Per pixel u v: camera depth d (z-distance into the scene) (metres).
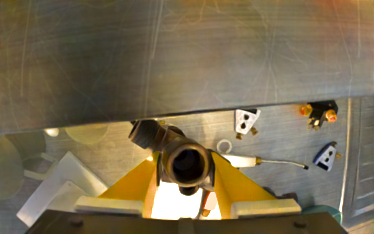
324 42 0.106
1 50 0.092
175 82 0.102
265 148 0.563
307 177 0.587
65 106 0.099
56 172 0.510
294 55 0.105
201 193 0.563
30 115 0.098
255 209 0.123
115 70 0.099
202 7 0.098
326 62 0.107
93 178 0.520
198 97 0.104
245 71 0.104
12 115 0.097
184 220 0.109
